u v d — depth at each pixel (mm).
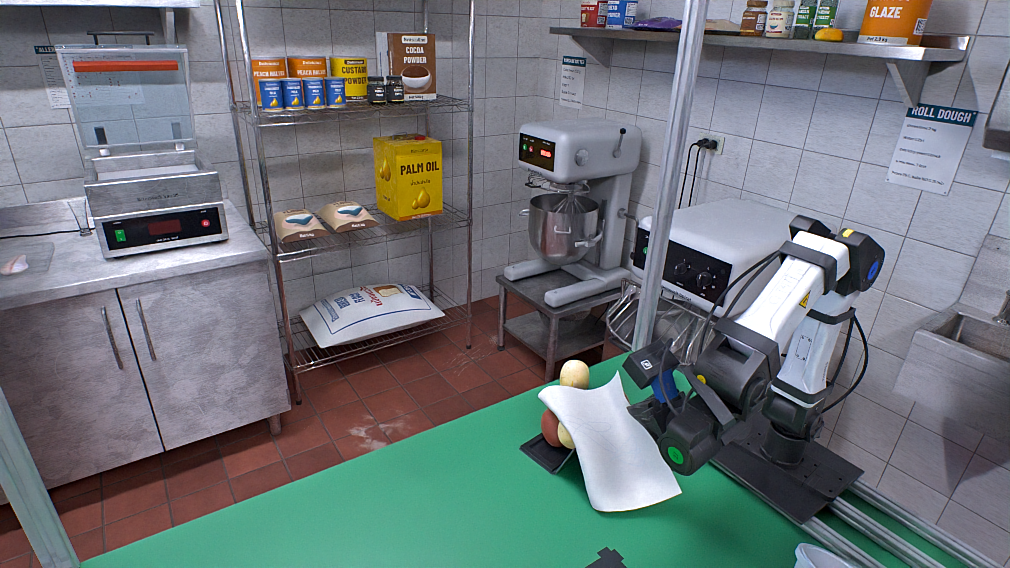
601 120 2483
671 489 829
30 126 1891
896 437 1887
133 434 1846
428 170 2496
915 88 1576
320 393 2513
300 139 2441
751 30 1784
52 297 1549
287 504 843
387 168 2468
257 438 2230
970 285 1601
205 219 1808
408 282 3058
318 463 2118
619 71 2556
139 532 1798
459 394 2544
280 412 2143
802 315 688
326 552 770
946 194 1614
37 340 1583
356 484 886
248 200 2375
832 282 690
